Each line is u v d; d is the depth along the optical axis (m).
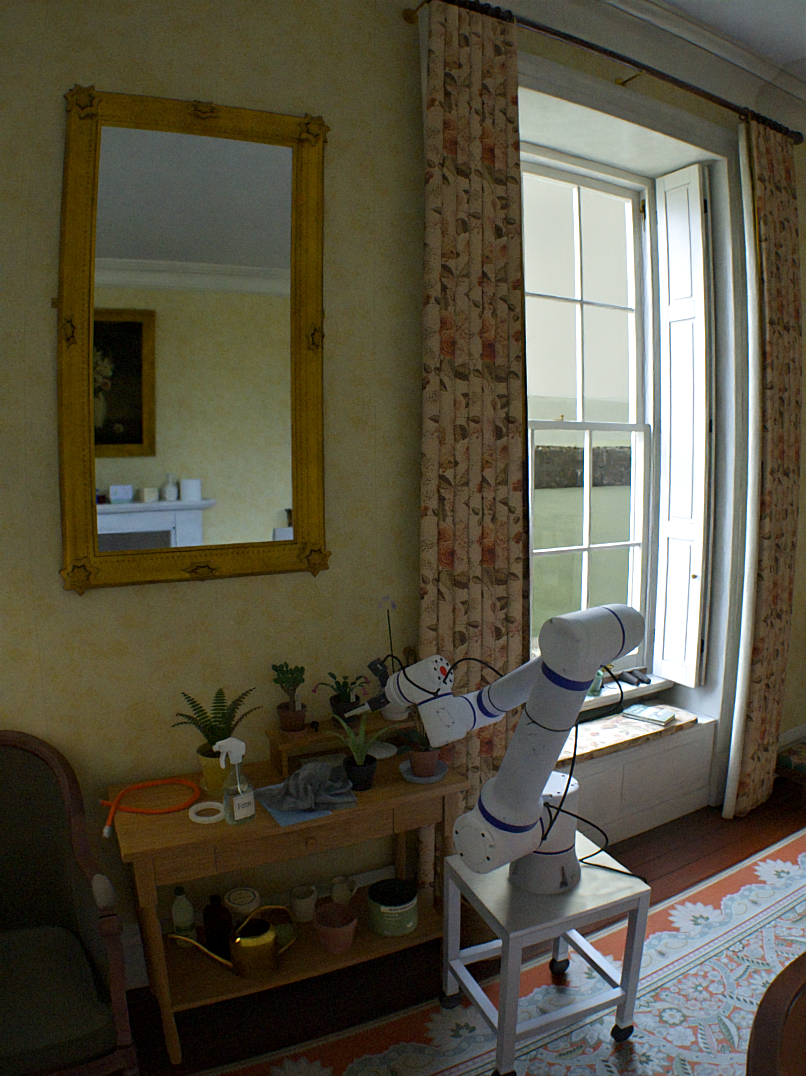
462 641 2.350
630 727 3.111
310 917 2.189
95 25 1.783
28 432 1.845
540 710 1.537
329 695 2.339
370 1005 2.060
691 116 2.852
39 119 1.754
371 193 2.246
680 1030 1.869
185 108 1.895
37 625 1.899
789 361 3.051
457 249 2.216
